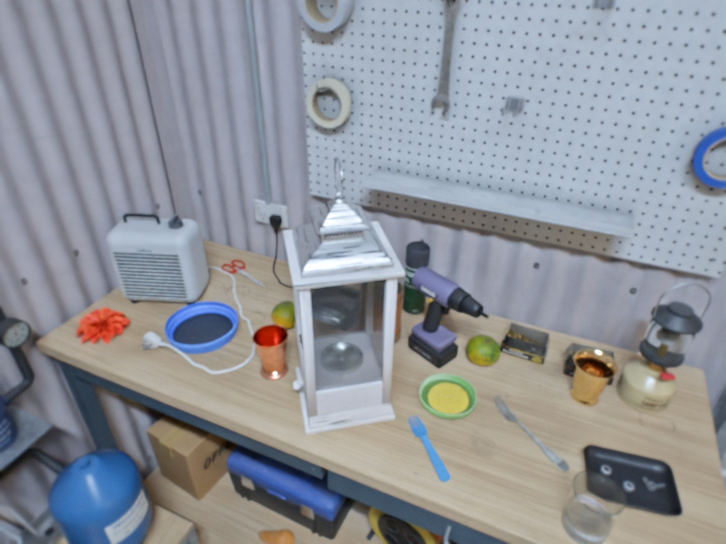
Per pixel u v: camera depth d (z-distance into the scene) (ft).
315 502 4.881
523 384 3.791
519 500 2.997
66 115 4.023
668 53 2.984
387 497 3.235
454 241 4.361
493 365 3.959
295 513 5.163
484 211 3.973
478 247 4.312
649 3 2.902
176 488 5.613
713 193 3.258
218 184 5.167
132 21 4.353
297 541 5.134
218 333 4.213
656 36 2.966
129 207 4.779
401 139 3.952
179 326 4.293
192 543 4.611
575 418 3.525
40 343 4.103
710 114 3.051
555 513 2.931
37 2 3.601
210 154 5.008
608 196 3.533
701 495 3.041
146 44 4.514
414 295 4.361
